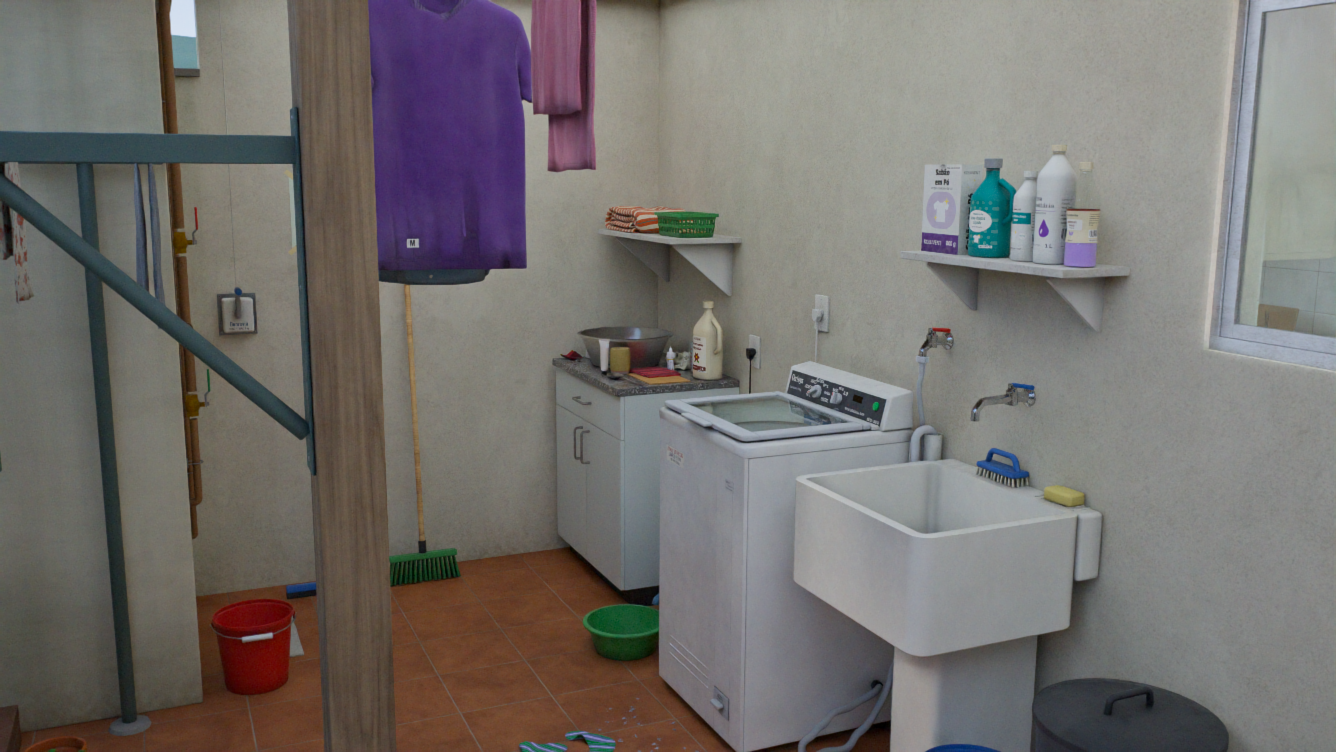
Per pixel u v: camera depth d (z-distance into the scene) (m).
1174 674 2.621
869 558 2.756
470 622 4.327
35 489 3.372
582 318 5.045
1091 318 2.734
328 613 1.755
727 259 4.475
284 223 4.481
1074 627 2.904
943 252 3.057
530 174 4.847
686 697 3.622
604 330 4.988
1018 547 2.685
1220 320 2.466
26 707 3.457
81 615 3.478
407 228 2.951
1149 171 2.592
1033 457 3.000
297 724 3.529
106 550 3.477
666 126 4.970
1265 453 2.366
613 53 4.908
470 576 4.814
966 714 2.949
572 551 5.120
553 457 5.095
